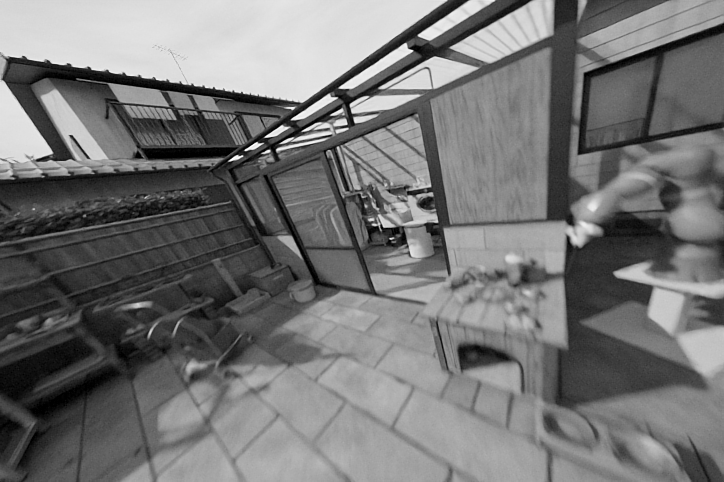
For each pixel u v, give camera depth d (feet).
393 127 11.627
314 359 5.792
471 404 3.886
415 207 11.467
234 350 6.935
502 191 4.223
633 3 6.177
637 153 7.478
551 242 4.192
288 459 3.666
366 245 14.829
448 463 3.177
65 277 7.181
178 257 9.317
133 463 4.158
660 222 7.973
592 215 3.336
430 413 3.886
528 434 3.302
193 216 9.652
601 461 2.595
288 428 4.169
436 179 4.814
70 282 7.258
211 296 10.192
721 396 3.245
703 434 2.904
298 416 4.357
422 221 10.564
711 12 5.649
